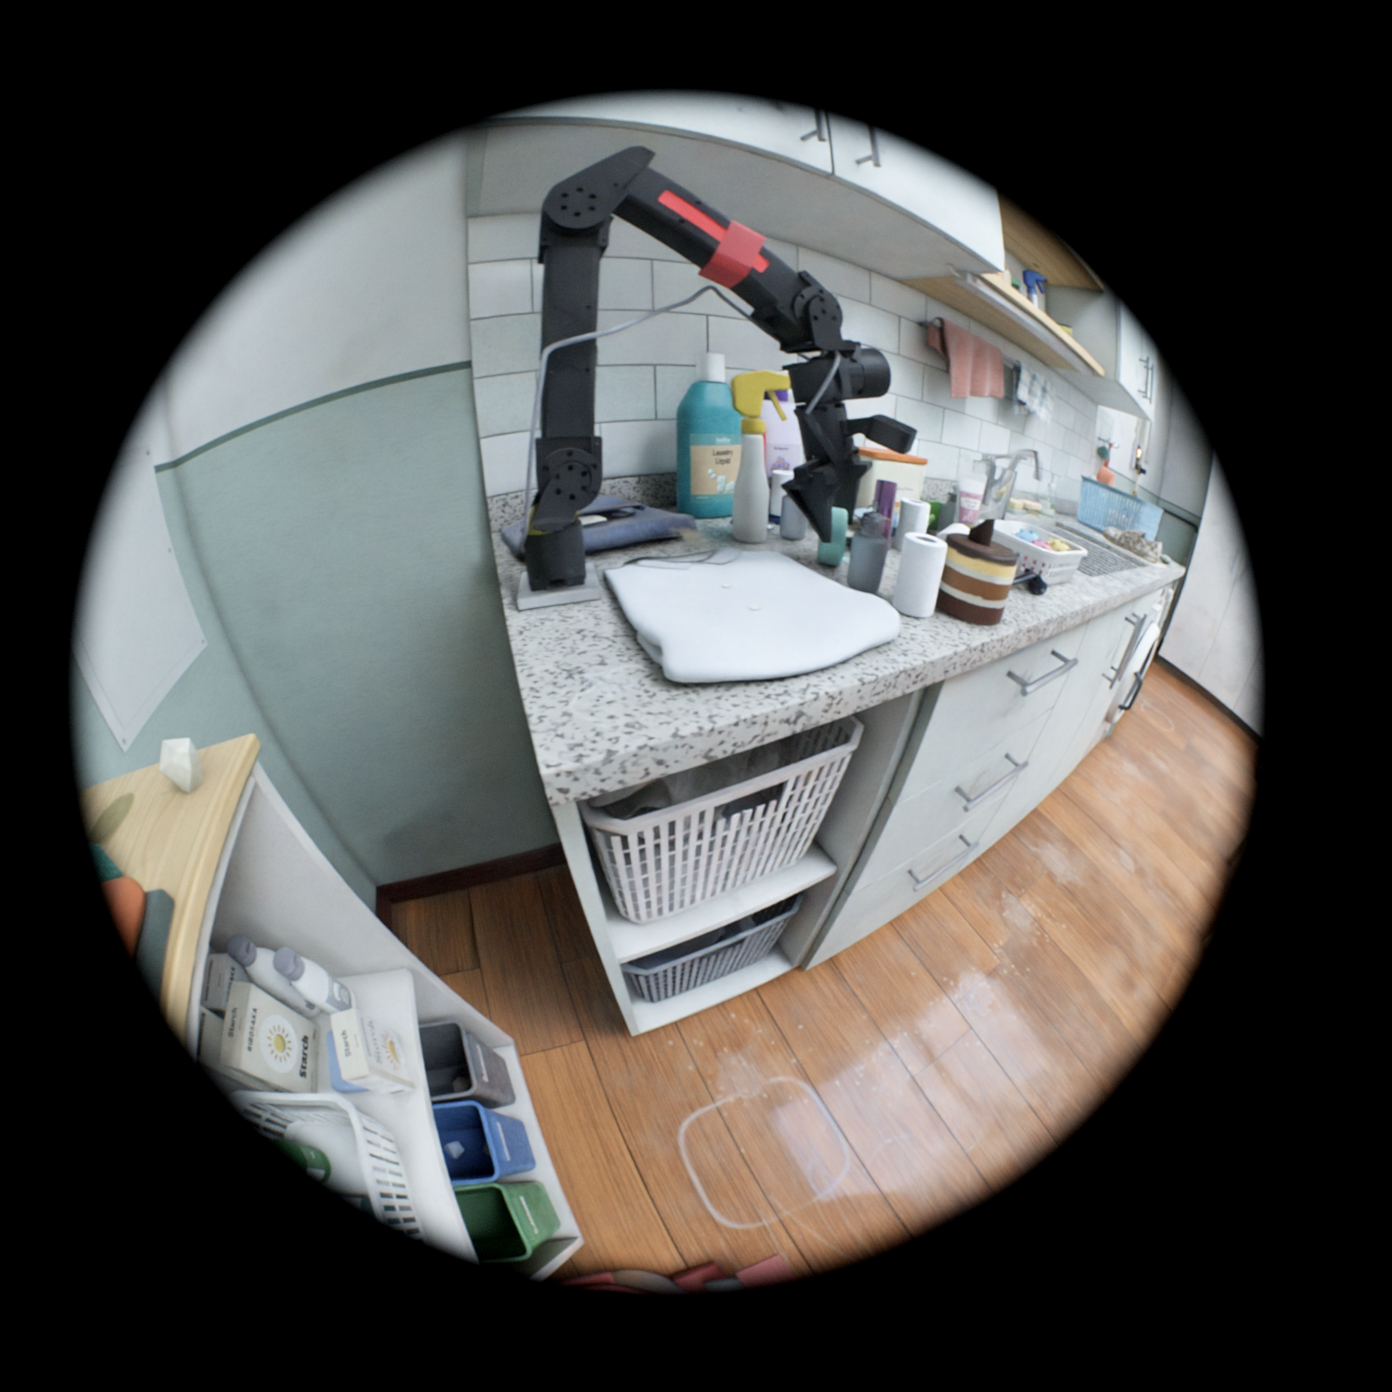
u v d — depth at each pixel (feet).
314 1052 1.108
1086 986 2.272
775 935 2.514
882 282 2.116
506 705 2.942
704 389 1.923
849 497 1.633
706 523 2.220
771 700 0.976
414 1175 0.818
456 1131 1.863
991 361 2.472
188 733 1.390
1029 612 1.413
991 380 2.603
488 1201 1.462
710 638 1.056
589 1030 2.685
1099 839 3.516
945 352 2.425
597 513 2.102
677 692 1.007
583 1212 1.522
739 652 1.022
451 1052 2.141
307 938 1.275
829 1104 2.115
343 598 2.132
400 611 2.327
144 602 1.096
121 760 0.872
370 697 2.501
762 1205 1.549
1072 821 3.812
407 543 2.151
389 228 1.141
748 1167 1.800
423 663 2.550
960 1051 2.220
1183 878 2.680
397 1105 1.050
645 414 2.244
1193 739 4.539
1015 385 2.777
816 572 1.633
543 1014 2.768
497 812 3.398
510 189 1.080
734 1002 2.862
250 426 1.395
